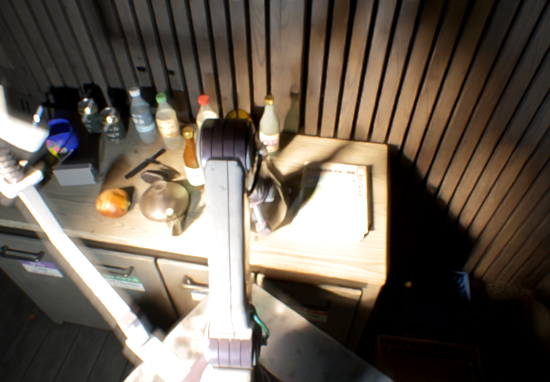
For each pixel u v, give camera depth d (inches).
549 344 70.15
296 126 59.04
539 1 41.89
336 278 46.79
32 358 74.21
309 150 56.82
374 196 51.09
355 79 52.61
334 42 49.42
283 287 50.61
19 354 74.74
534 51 45.75
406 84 51.76
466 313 78.11
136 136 59.52
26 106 24.23
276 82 55.14
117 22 53.24
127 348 75.09
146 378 36.12
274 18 48.54
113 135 56.93
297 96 55.14
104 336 76.66
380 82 129.20
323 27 48.27
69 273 59.73
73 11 52.96
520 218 65.59
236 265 20.09
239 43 51.89
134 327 27.41
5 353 75.15
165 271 53.43
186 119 63.30
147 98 61.60
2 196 50.26
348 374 35.99
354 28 47.67
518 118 52.32
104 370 72.60
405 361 72.20
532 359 72.32
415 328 69.97
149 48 54.95
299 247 46.36
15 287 83.77
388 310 78.50
